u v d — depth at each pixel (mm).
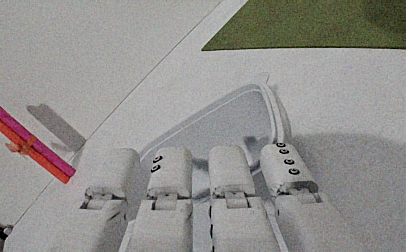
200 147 365
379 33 323
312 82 356
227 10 774
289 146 114
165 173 100
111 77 791
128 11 771
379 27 330
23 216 747
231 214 77
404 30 296
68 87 749
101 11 742
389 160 222
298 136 313
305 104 339
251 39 544
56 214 598
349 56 340
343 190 235
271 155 109
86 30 737
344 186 237
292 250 72
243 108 329
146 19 796
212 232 74
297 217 74
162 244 66
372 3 371
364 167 235
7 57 667
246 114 333
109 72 786
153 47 822
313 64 378
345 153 258
